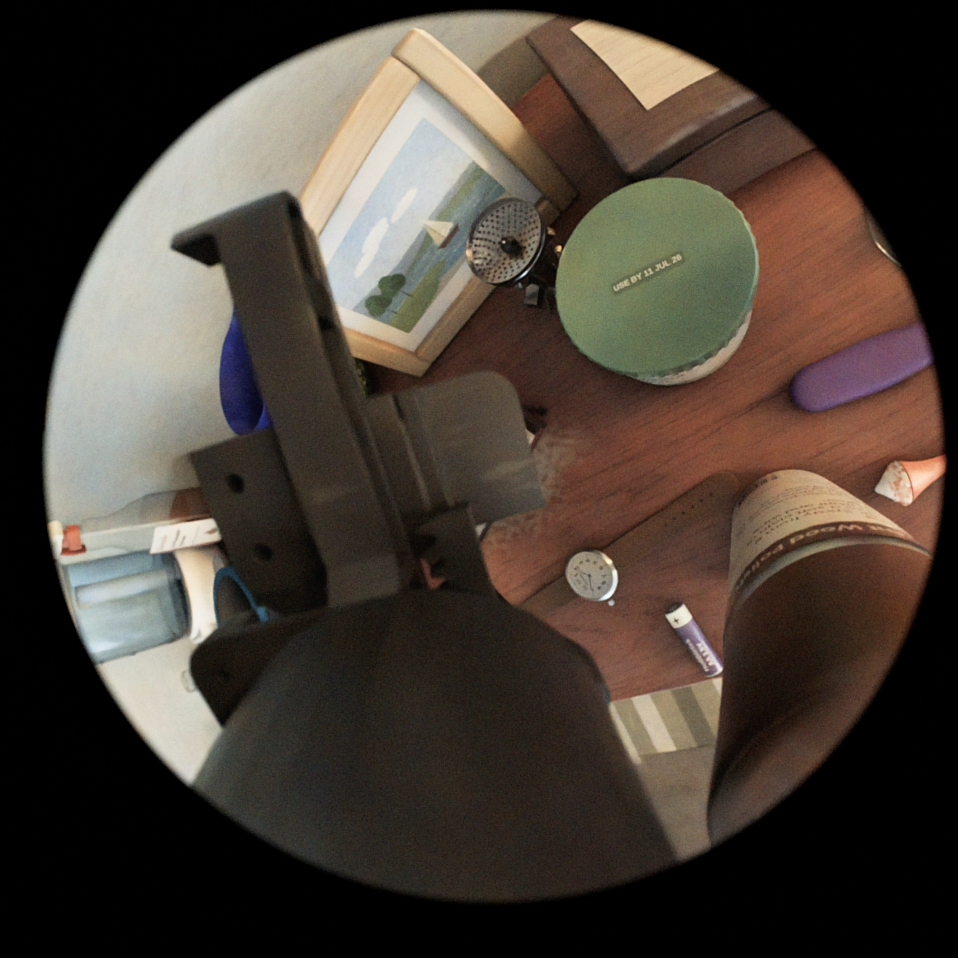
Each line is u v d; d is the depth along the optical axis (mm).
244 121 226
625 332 186
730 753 52
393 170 212
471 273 296
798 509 122
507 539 324
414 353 337
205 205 270
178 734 985
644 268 179
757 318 218
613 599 279
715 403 235
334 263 244
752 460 226
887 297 178
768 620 72
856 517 97
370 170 206
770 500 156
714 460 237
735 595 103
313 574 61
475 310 319
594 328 194
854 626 51
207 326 381
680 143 162
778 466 218
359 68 230
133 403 418
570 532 293
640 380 237
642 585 267
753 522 145
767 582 87
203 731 1047
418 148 207
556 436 294
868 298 184
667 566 257
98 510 572
